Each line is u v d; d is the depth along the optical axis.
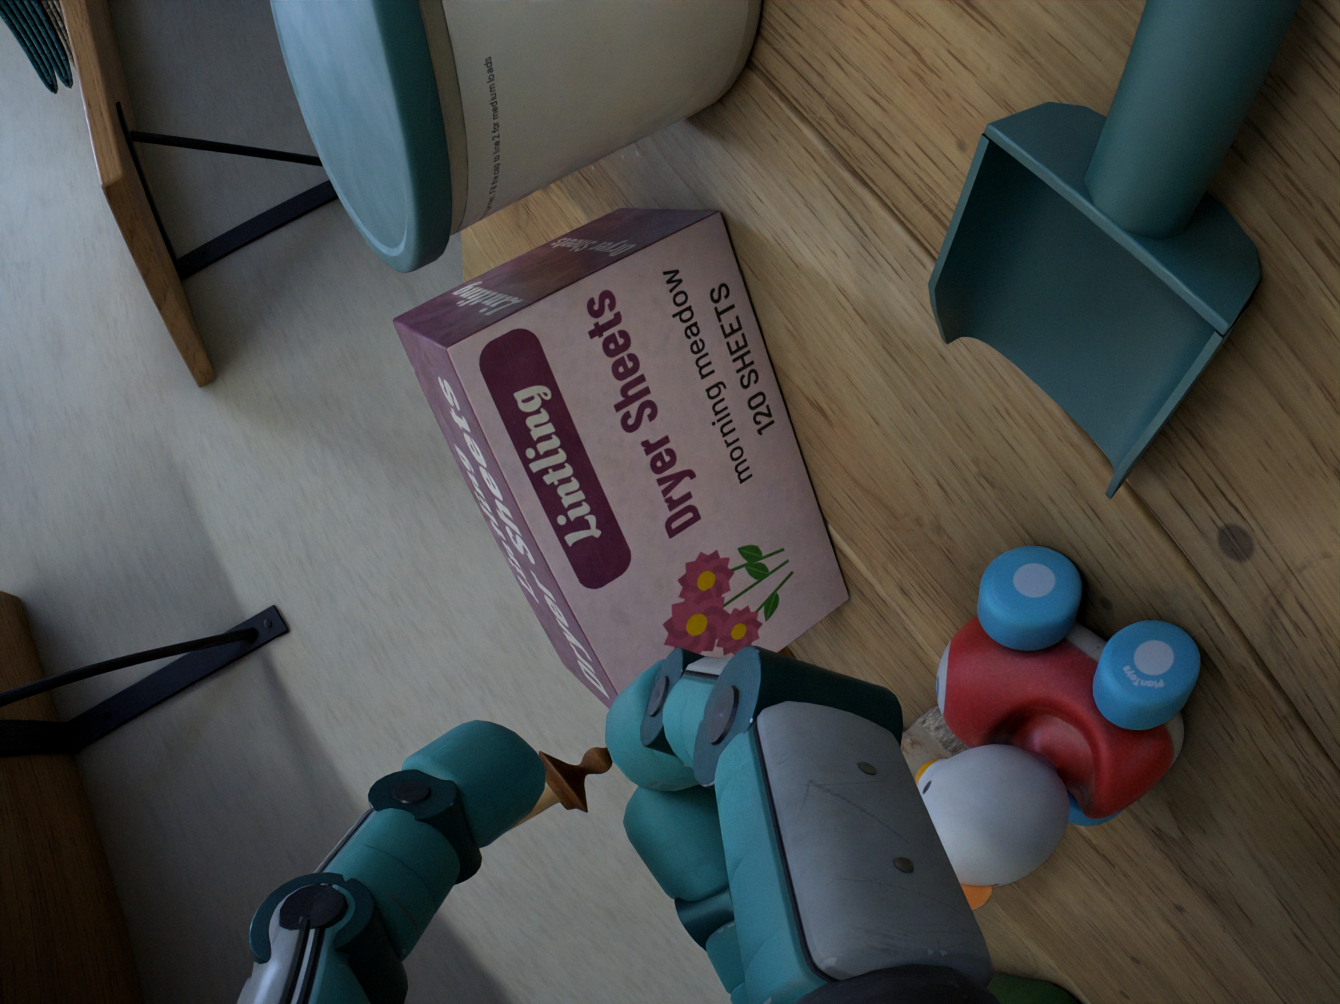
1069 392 0.225
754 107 0.280
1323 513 0.174
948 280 0.207
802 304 0.308
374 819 0.119
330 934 0.090
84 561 0.528
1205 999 0.291
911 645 0.355
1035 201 0.200
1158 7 0.130
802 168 0.275
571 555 0.300
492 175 0.225
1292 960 0.235
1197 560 0.213
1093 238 0.198
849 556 0.363
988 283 0.221
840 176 0.263
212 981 0.421
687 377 0.320
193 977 0.420
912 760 0.362
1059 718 0.238
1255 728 0.214
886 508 0.323
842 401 0.315
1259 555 0.195
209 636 0.537
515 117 0.215
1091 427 0.223
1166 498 0.215
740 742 0.091
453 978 0.456
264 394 0.648
